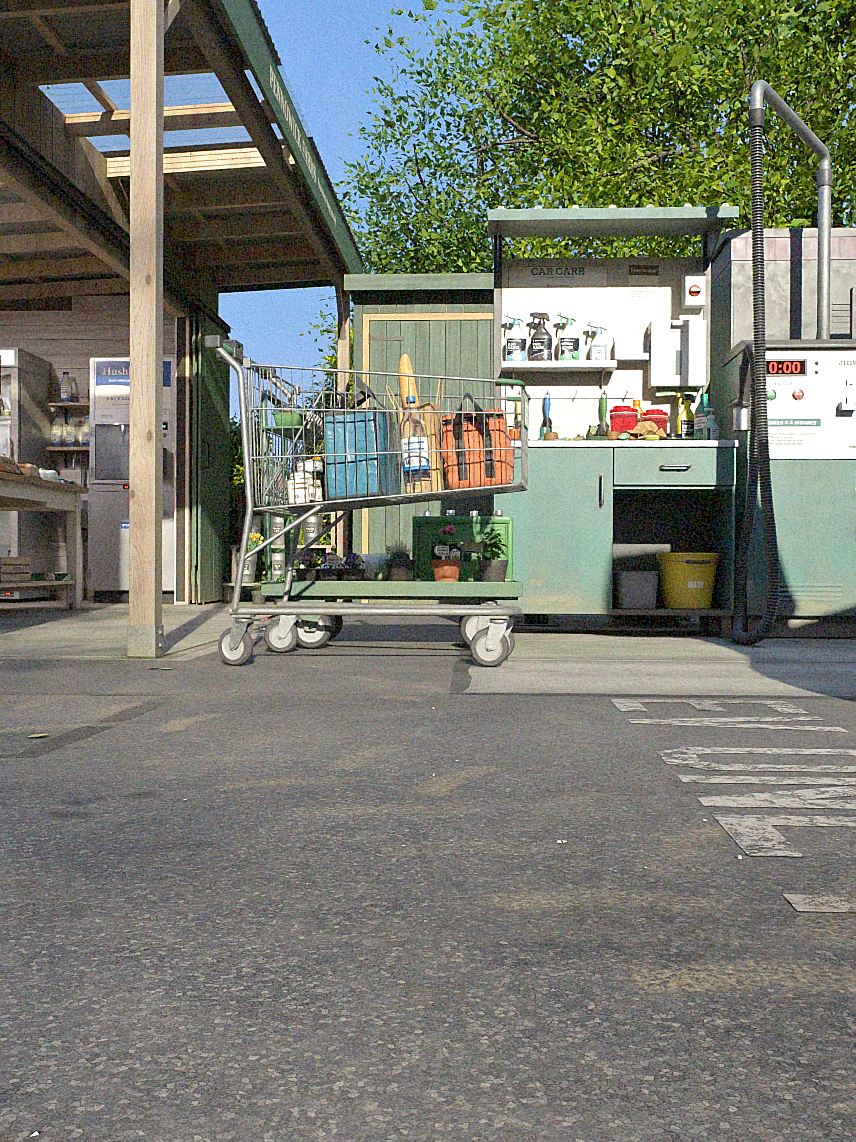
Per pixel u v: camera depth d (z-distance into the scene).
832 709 2.494
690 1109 0.665
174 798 1.527
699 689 2.880
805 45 12.027
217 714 2.363
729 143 11.618
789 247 5.562
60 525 8.702
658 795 1.562
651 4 11.959
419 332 7.385
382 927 0.993
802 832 1.352
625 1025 0.785
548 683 3.004
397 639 4.668
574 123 10.514
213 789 1.588
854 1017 0.801
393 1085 0.694
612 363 5.273
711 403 6.060
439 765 1.784
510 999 0.831
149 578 3.719
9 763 1.783
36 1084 0.693
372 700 2.615
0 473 5.968
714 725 2.232
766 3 11.370
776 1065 0.724
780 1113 0.661
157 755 1.863
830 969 0.896
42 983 0.858
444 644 4.399
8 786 1.602
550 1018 0.797
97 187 6.171
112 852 1.243
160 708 2.455
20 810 1.449
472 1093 0.684
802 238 5.558
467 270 14.333
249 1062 0.724
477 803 1.505
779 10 11.550
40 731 2.117
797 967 0.900
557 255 12.675
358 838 1.312
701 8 11.826
